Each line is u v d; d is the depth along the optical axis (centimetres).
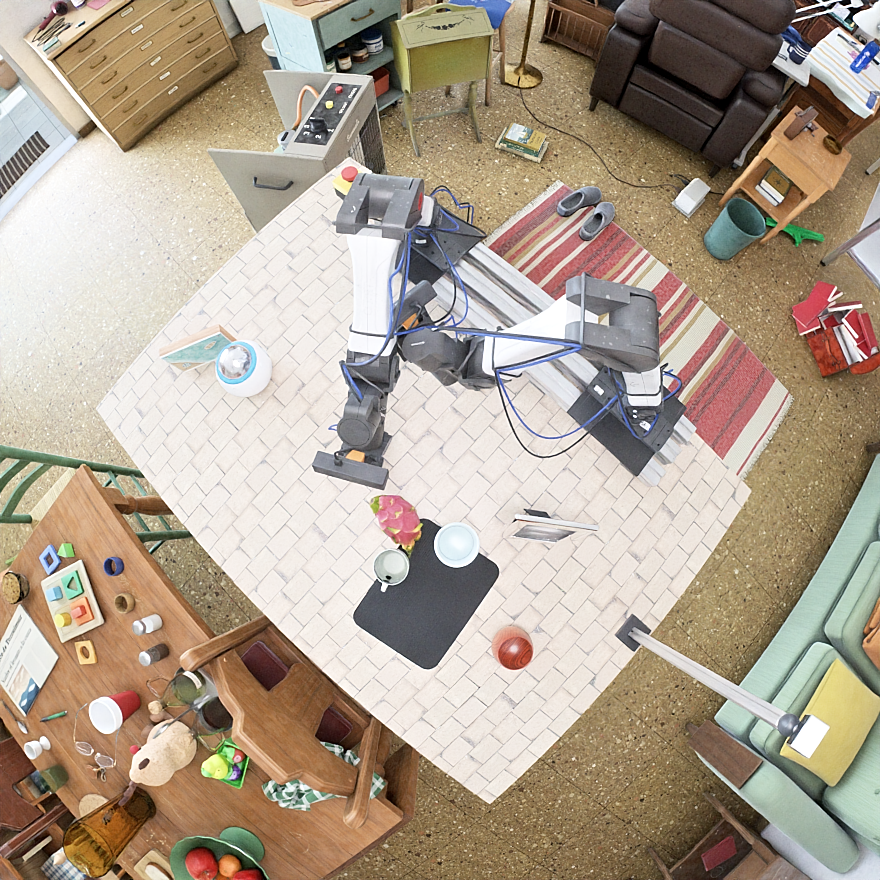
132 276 181.5
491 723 78.8
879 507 137.4
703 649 156.9
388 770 112.7
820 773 100.7
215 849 71.9
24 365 174.7
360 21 131.7
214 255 182.6
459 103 197.7
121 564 87.6
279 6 119.2
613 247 183.3
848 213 193.8
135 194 189.9
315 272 93.1
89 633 85.7
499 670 80.6
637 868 140.0
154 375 89.4
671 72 151.1
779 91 131.9
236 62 202.7
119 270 182.2
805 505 166.1
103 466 135.2
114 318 178.0
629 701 153.9
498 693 79.8
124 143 187.4
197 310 91.8
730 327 178.7
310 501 85.4
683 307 179.2
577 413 83.7
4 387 172.9
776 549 163.1
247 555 83.6
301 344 90.5
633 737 151.3
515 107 197.7
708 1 106.5
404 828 144.8
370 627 81.5
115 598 84.7
